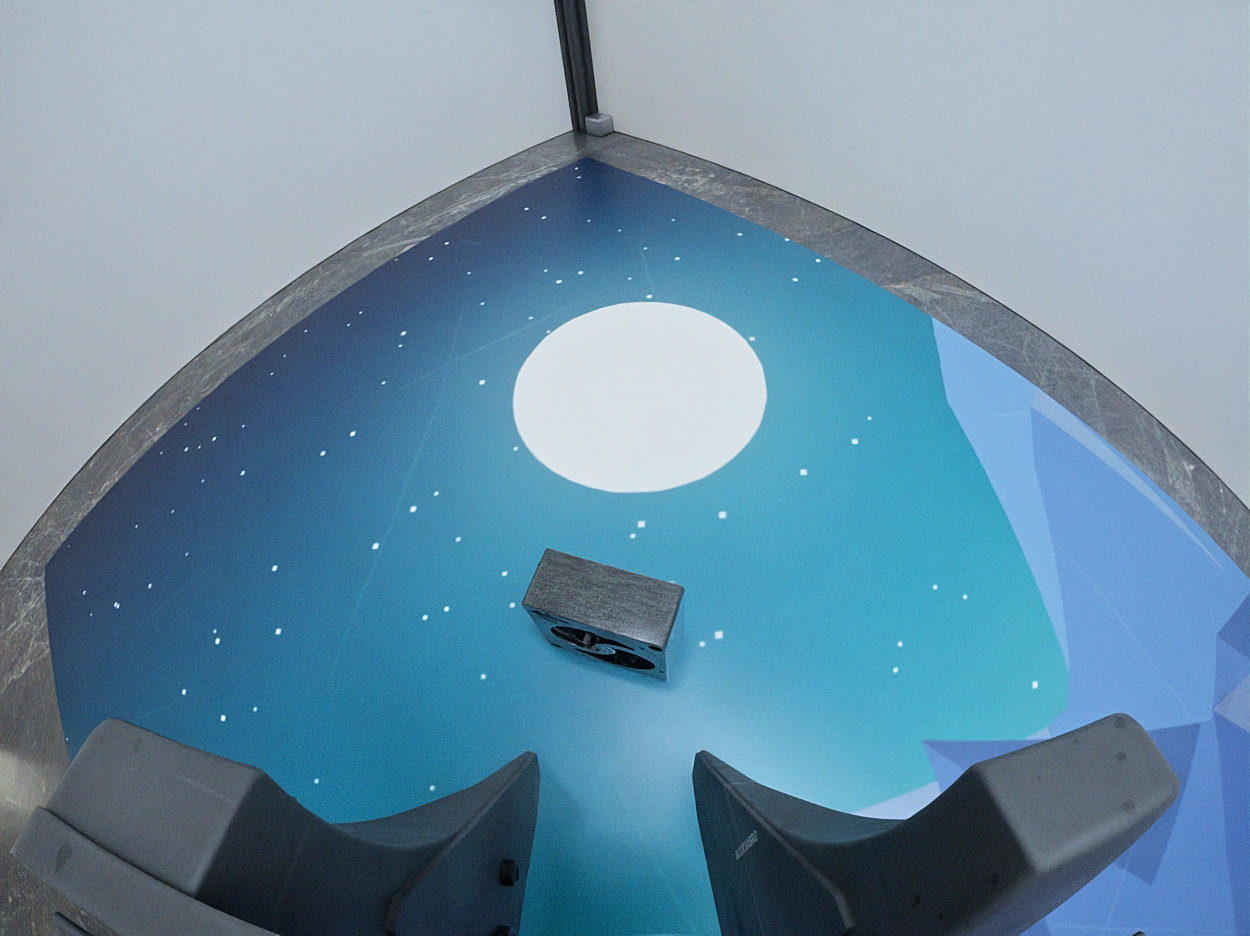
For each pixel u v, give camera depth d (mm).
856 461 232
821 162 327
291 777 167
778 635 193
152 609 210
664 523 223
